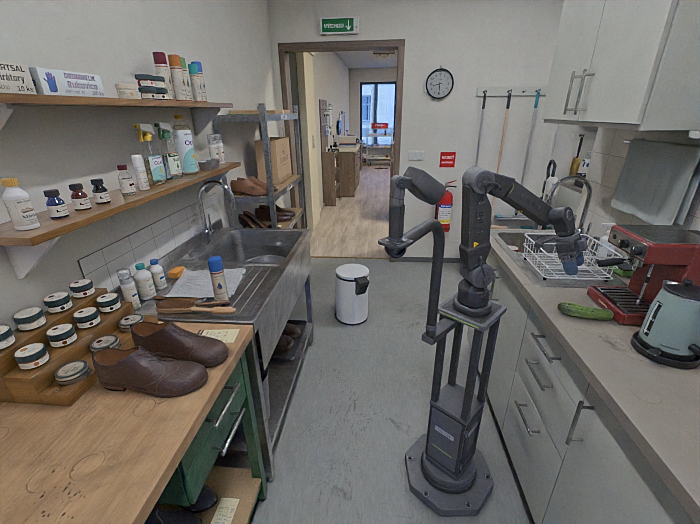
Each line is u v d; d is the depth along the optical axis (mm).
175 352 1041
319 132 5719
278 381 1929
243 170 2628
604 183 1798
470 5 2943
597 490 968
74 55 1175
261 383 1407
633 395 883
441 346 1321
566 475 1127
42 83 904
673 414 827
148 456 766
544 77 3103
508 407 1636
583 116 1454
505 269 1647
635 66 1159
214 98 2151
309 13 3070
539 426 1321
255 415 1445
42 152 1072
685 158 1240
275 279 1561
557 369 1199
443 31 3034
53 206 973
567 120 1622
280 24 3123
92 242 1267
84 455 770
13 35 981
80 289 1126
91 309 1089
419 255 3889
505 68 3102
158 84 1388
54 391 901
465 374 2247
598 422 971
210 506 1344
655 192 1375
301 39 3155
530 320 1422
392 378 2222
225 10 2270
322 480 1614
